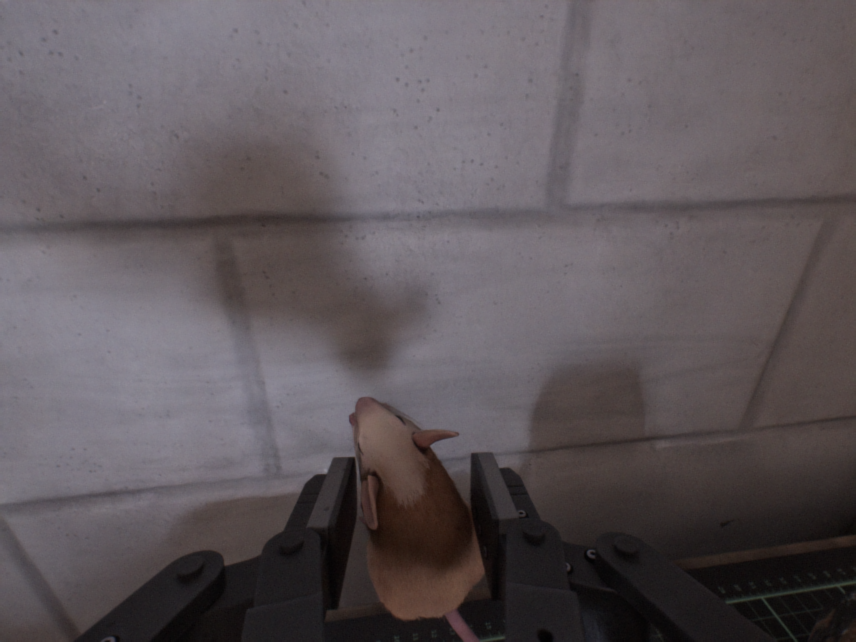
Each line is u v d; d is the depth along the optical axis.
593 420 0.340
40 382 0.262
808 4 0.226
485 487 0.113
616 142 0.244
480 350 0.295
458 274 0.267
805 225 0.286
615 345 0.309
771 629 0.223
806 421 0.376
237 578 0.087
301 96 0.213
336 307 0.266
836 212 0.288
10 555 0.321
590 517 0.395
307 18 0.199
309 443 0.311
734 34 0.227
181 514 0.325
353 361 0.285
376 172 0.234
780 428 0.380
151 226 0.233
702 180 0.262
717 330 0.316
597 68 0.226
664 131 0.245
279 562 0.084
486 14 0.208
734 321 0.314
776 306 0.313
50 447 0.284
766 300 0.309
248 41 0.200
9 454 0.282
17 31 0.187
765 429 0.378
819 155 0.265
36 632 0.362
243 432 0.300
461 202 0.248
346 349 0.280
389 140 0.228
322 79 0.211
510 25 0.212
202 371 0.274
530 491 0.368
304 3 0.197
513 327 0.290
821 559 0.257
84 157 0.212
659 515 0.409
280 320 0.265
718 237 0.281
